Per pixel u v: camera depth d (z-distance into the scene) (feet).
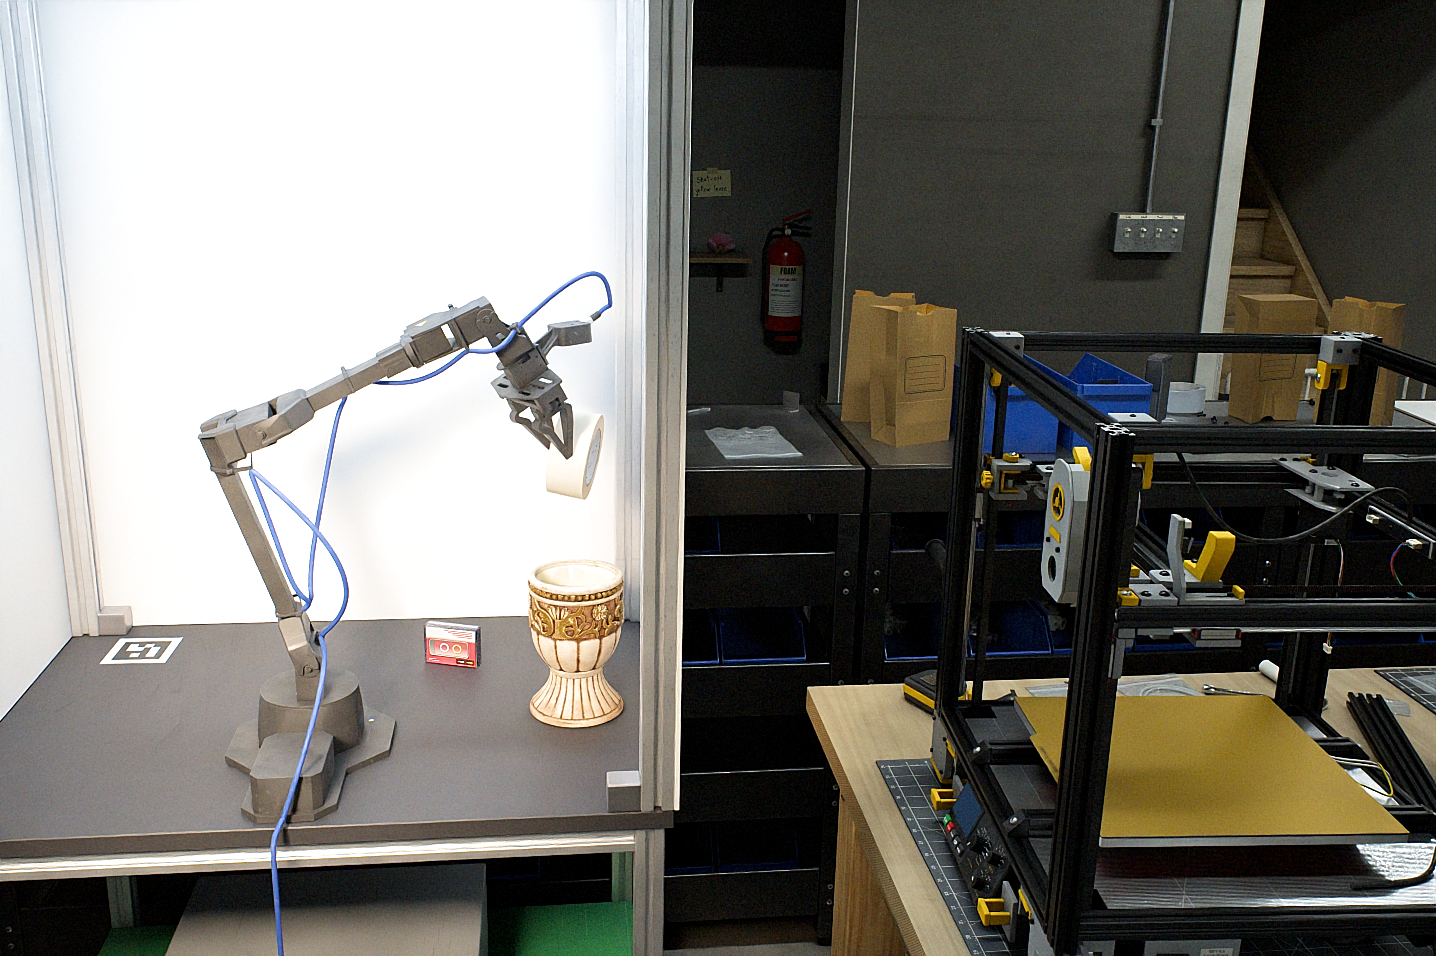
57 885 8.236
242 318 6.578
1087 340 4.984
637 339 6.716
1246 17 12.039
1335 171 16.270
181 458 6.732
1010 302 12.553
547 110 6.483
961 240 12.329
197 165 6.356
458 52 6.360
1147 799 4.413
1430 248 14.548
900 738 5.840
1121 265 12.587
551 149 6.536
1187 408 8.996
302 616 5.522
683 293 4.721
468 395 6.822
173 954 6.146
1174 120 12.265
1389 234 15.248
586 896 8.111
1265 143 17.833
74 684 6.259
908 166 12.079
